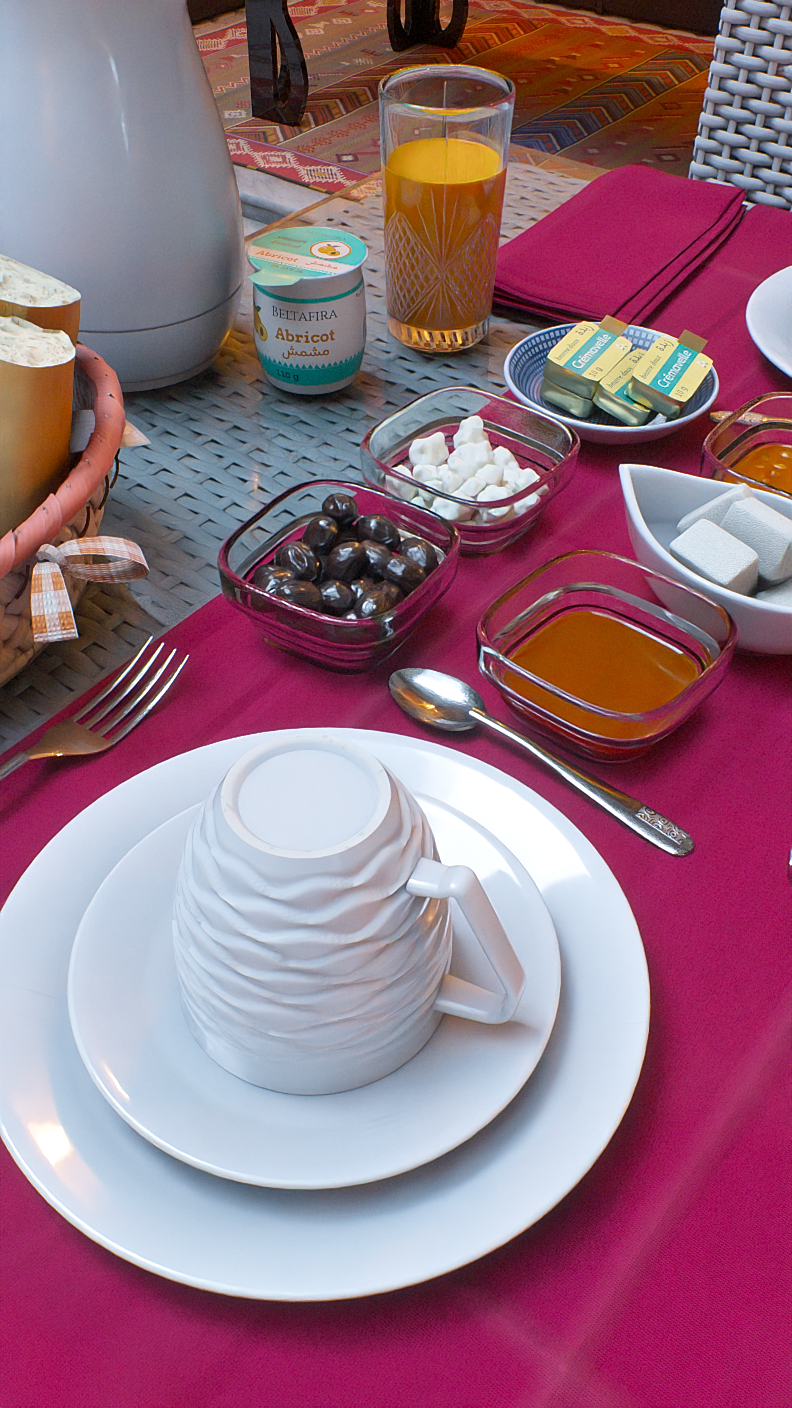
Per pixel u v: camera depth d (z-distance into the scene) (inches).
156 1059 14.38
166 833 16.48
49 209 23.60
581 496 23.94
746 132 36.80
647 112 117.29
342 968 13.08
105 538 18.67
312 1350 12.85
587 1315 13.13
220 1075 14.38
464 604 21.57
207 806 13.50
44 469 19.20
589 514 23.52
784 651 19.62
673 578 19.80
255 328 26.13
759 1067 15.23
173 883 16.18
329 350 25.69
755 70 35.90
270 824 13.05
